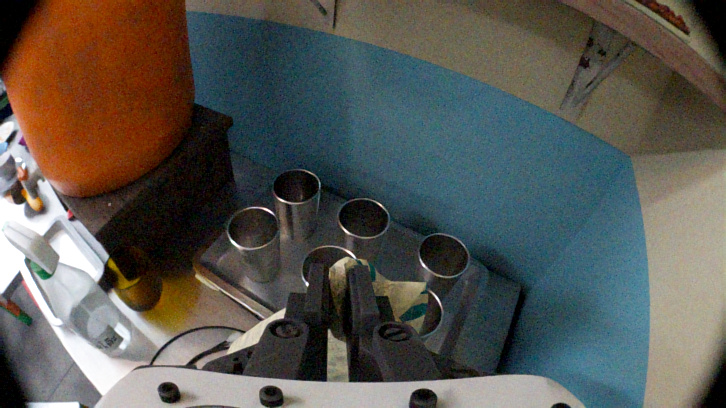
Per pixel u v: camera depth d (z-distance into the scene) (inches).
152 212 18.89
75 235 18.91
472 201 19.99
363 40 16.48
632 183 12.21
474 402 2.20
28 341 36.68
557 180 16.31
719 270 4.86
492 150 17.23
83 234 20.18
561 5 10.83
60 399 32.71
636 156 12.46
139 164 16.22
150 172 17.63
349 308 4.75
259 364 2.94
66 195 15.62
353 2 15.21
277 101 21.99
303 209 20.01
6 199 23.10
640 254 9.62
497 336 19.40
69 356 38.35
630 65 10.69
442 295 19.15
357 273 4.97
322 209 24.09
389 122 19.19
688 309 5.68
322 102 20.40
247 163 26.85
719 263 4.94
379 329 3.78
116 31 10.81
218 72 22.65
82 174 13.89
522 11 11.93
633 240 10.55
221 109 25.16
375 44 16.36
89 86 11.29
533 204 17.99
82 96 11.32
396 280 21.28
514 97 14.80
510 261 21.48
